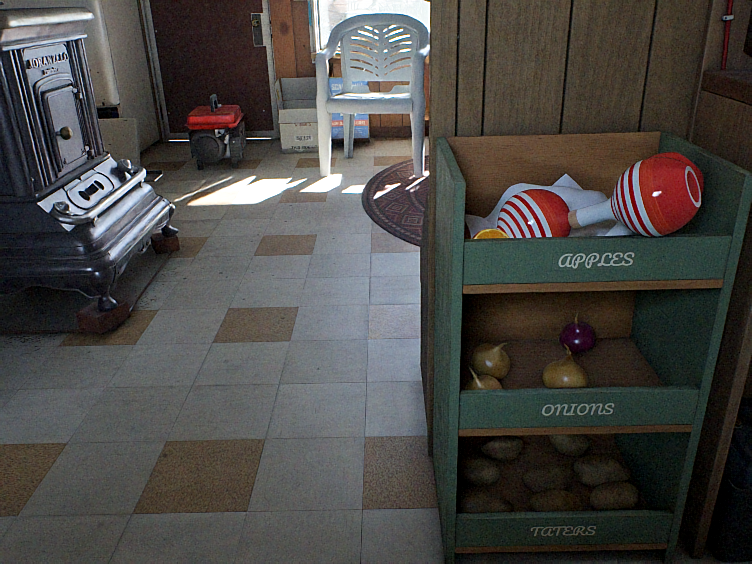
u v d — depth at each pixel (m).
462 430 1.028
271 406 1.616
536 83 1.100
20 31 1.795
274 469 1.402
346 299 2.162
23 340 1.959
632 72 1.092
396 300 2.146
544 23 1.061
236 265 2.455
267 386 1.698
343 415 1.574
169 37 4.239
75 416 1.597
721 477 1.081
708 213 0.960
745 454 1.100
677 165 0.844
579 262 0.909
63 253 1.923
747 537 1.122
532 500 1.172
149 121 4.296
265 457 1.439
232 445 1.480
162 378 1.746
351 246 2.607
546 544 1.129
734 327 0.996
